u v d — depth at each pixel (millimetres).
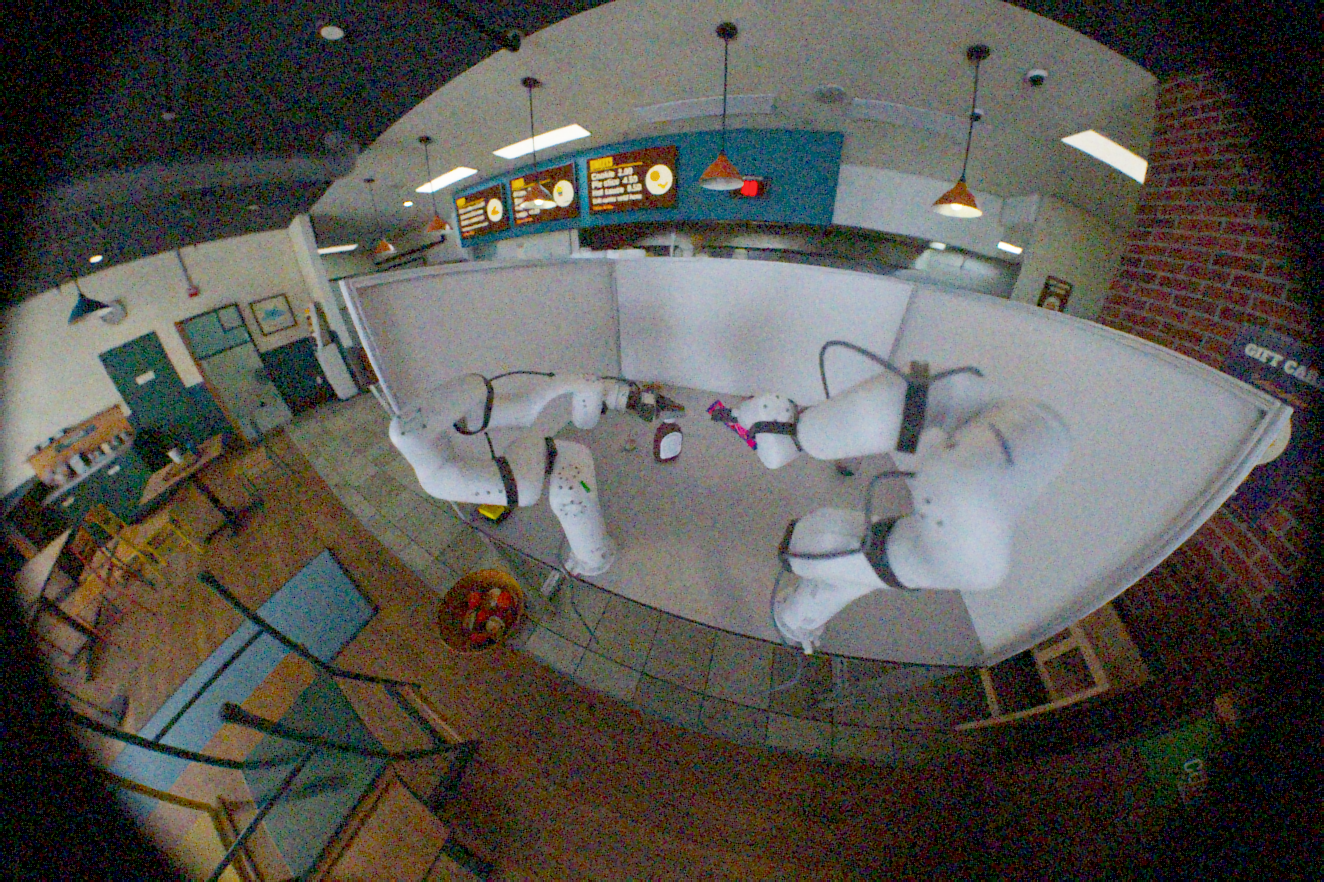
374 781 223
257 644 639
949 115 1001
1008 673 683
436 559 1407
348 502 1679
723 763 693
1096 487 221
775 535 700
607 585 584
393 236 4974
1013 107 653
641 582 593
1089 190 823
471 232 3355
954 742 548
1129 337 167
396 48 618
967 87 710
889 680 547
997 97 657
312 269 2405
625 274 1306
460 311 611
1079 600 197
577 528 514
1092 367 247
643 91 1451
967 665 337
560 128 1904
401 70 775
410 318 493
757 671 995
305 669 356
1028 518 353
